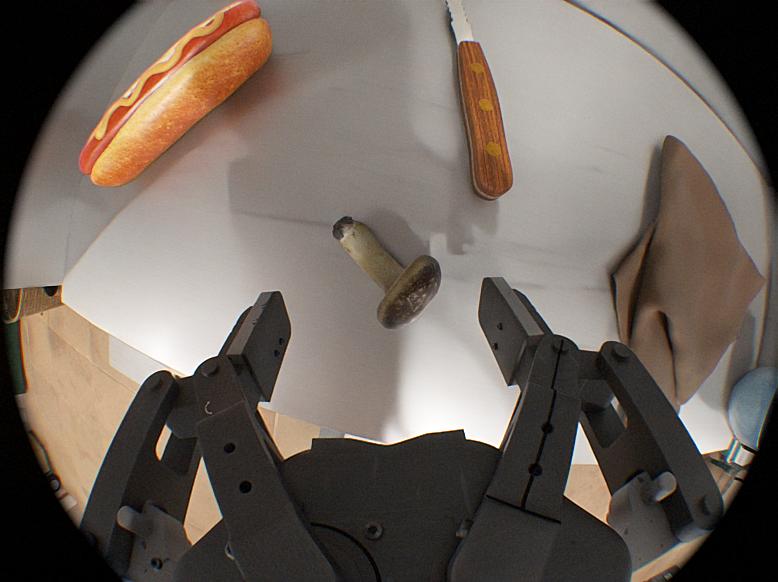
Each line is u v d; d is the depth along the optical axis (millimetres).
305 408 152
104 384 894
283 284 147
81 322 870
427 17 134
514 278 148
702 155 141
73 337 875
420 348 150
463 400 152
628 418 50
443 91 139
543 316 149
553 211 145
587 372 65
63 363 886
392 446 51
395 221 145
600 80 137
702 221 132
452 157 142
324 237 145
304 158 142
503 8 132
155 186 141
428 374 151
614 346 63
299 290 147
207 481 928
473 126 125
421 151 142
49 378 895
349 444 51
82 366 888
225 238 144
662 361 142
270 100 138
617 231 146
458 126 141
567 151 142
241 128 139
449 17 134
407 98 139
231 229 144
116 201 140
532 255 147
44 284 123
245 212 143
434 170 143
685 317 128
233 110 138
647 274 135
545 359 65
